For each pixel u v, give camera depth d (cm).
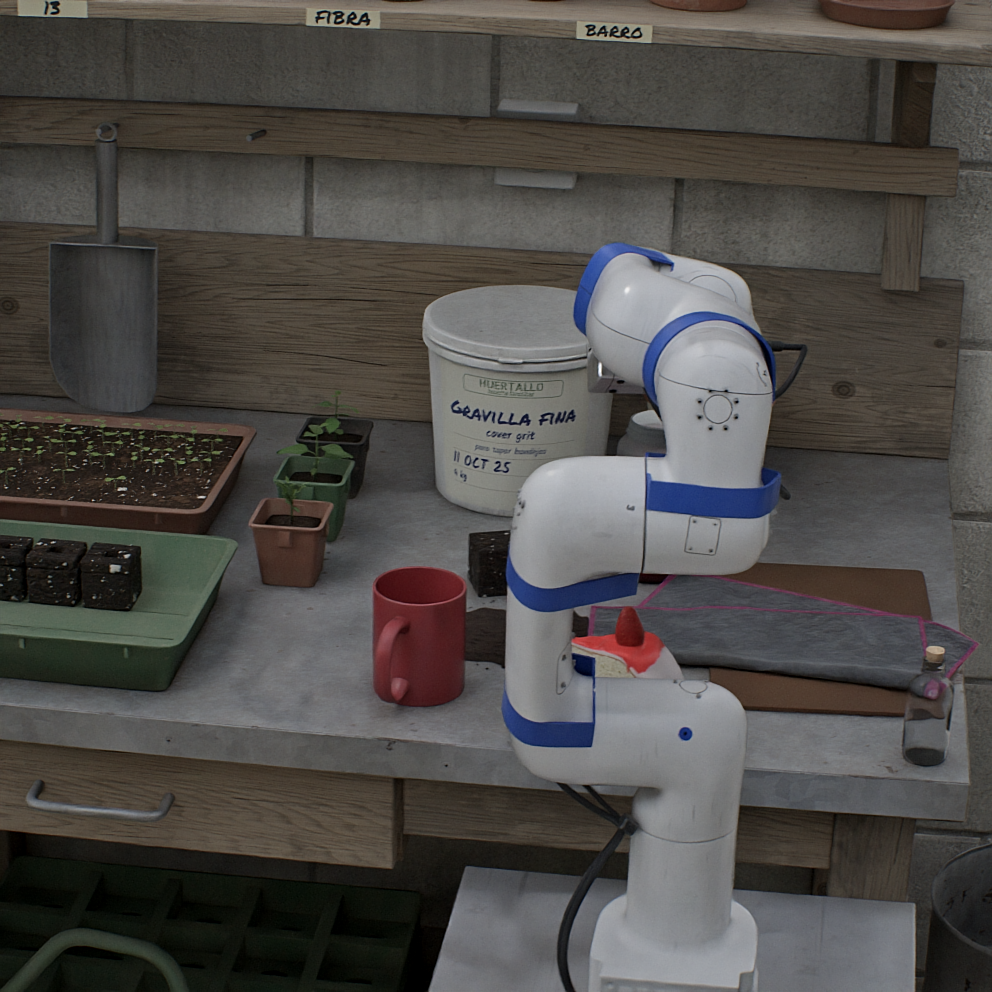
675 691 191.0
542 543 178.6
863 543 261.1
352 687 229.3
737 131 275.2
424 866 314.0
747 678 231.8
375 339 285.8
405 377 287.0
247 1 245.7
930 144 273.0
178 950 296.9
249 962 295.1
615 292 188.6
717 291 196.3
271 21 244.9
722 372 175.5
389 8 243.7
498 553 245.7
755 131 274.9
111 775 229.4
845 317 277.9
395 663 225.0
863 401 281.2
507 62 275.5
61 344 278.6
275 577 247.9
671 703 190.2
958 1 255.8
